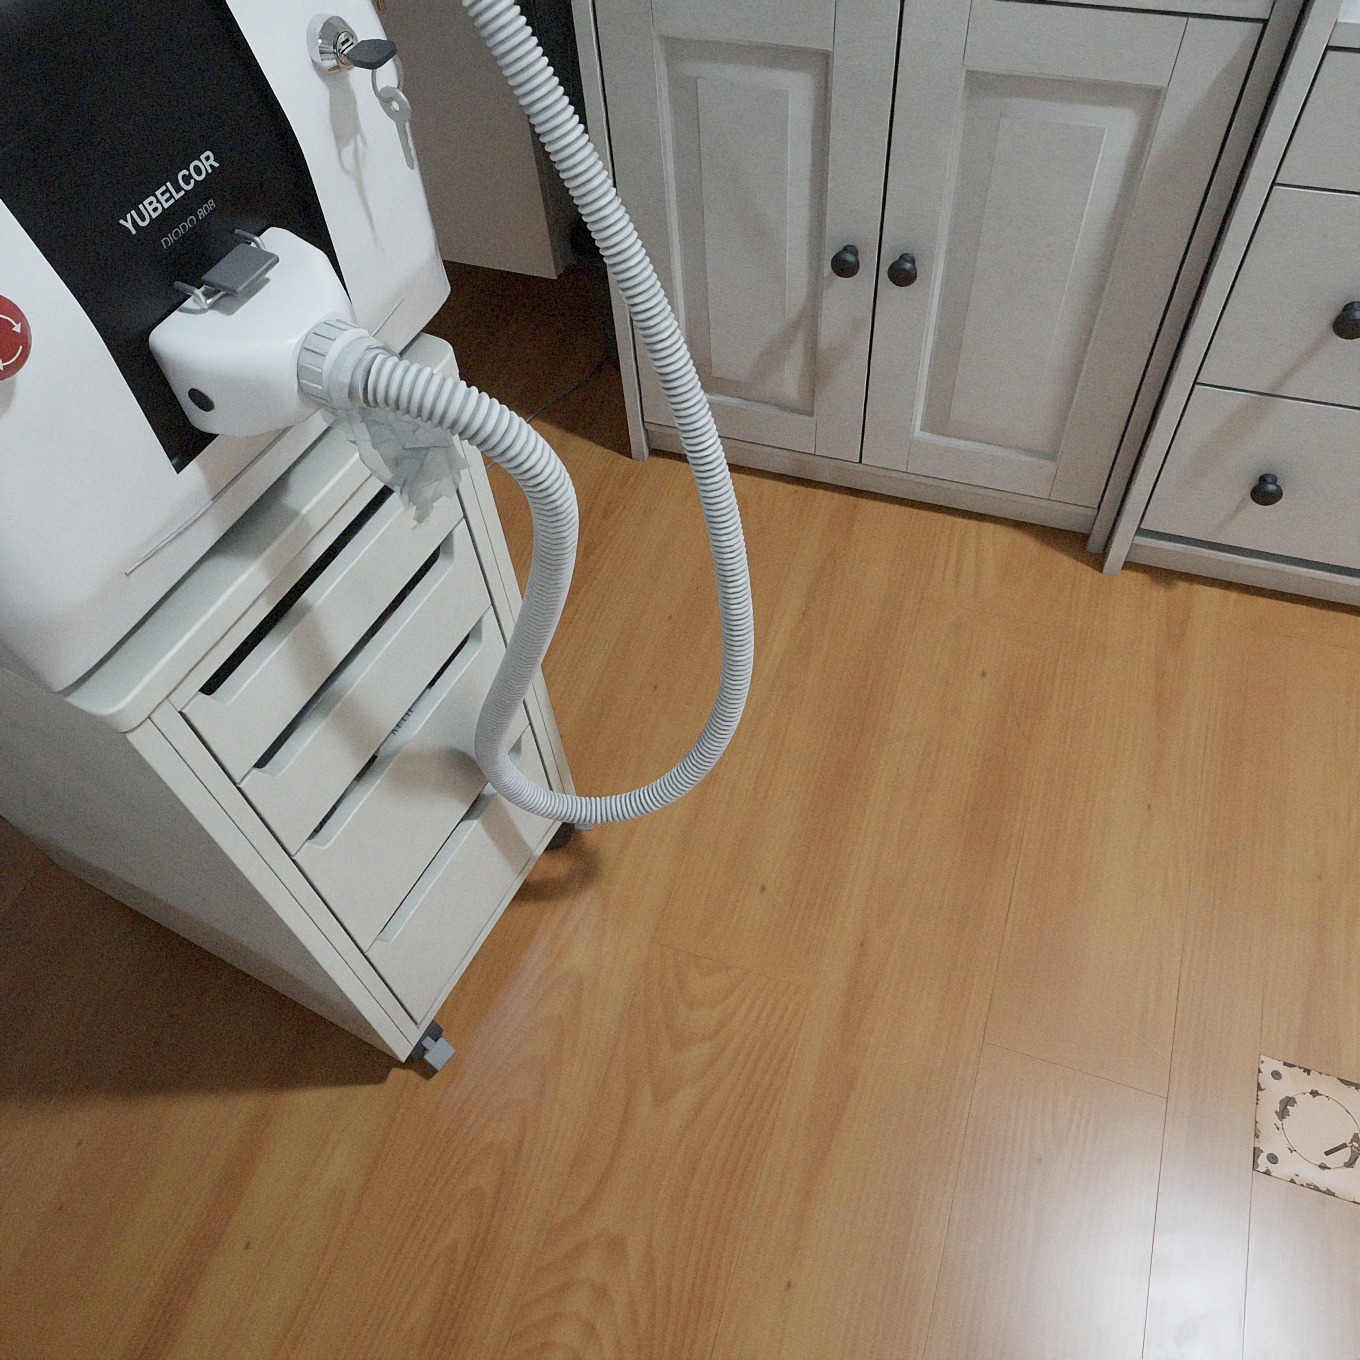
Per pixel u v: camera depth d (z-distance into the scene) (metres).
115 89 0.577
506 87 1.576
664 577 1.695
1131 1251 1.182
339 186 0.696
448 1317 1.184
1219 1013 1.305
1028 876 1.407
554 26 1.463
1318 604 1.601
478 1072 1.316
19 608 0.625
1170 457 1.461
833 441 1.668
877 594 1.655
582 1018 1.342
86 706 0.700
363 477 0.818
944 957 1.357
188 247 0.628
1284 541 1.510
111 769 0.816
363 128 0.695
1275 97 1.115
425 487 0.715
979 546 1.692
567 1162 1.257
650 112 1.353
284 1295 1.205
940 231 1.355
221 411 0.649
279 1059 1.338
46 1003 1.393
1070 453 1.550
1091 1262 1.178
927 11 1.171
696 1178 1.241
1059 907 1.383
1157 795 1.456
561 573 0.777
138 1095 1.326
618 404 1.900
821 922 1.389
